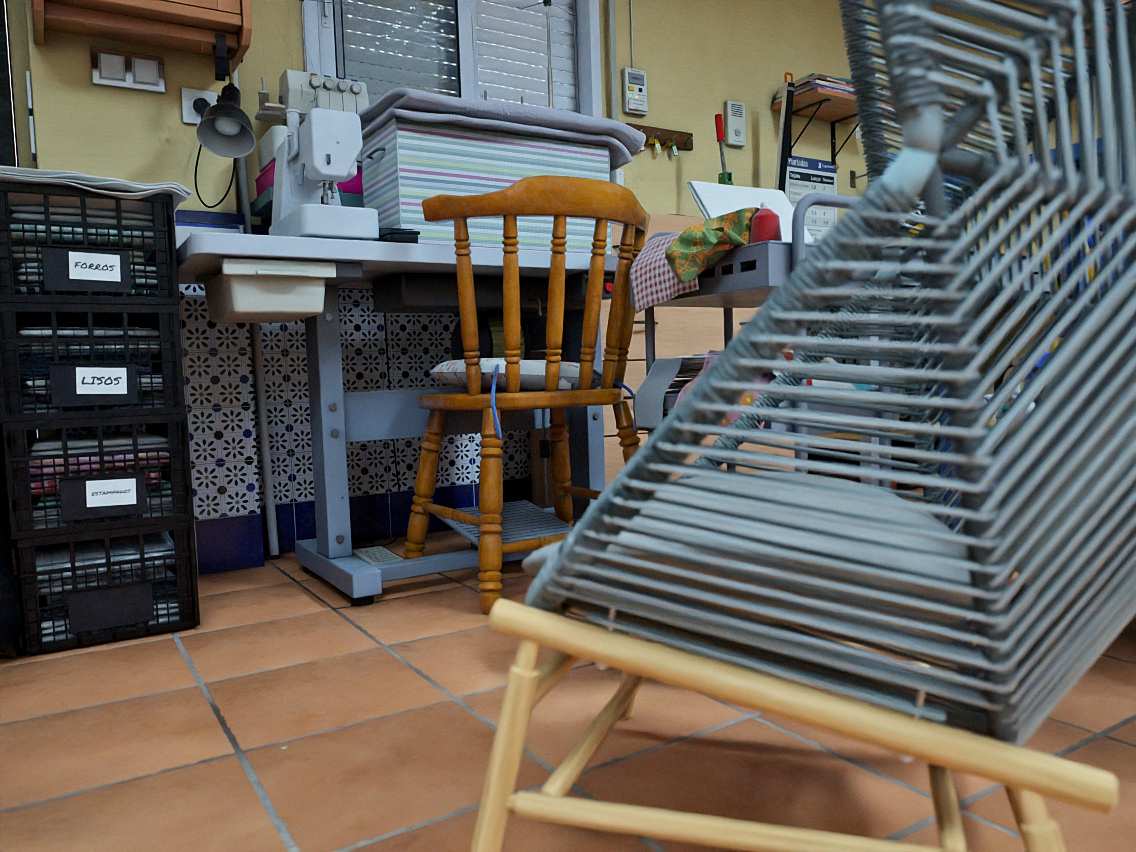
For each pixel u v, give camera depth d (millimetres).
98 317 1783
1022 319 3519
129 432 1824
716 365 543
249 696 1287
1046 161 467
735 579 644
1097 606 593
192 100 2069
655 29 2990
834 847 606
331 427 1895
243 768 1049
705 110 3128
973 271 497
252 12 2274
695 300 1705
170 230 1596
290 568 2171
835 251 499
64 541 1525
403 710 1217
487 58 2741
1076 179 465
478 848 691
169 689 1330
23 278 1502
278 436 2349
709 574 650
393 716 1193
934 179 484
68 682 1374
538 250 2098
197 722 1193
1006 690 557
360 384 2467
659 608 654
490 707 1215
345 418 1997
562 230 1701
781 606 686
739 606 599
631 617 728
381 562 2051
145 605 1606
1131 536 543
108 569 1564
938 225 481
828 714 609
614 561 669
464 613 1703
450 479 2633
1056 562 521
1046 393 507
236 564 2169
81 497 1541
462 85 2607
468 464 2663
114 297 1551
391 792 972
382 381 2502
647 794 949
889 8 482
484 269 1928
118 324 1898
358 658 1448
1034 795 570
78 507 1539
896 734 594
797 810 903
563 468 2212
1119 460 502
